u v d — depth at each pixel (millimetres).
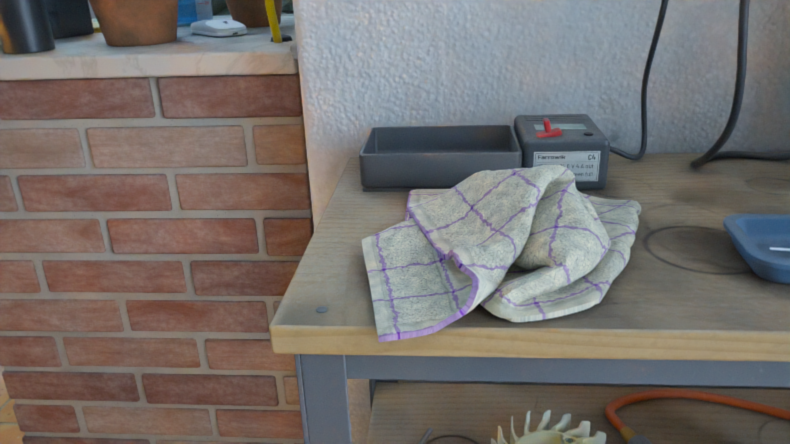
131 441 1109
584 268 434
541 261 439
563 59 725
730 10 690
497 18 713
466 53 729
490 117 756
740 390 842
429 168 634
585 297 424
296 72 845
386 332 403
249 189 912
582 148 615
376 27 726
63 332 1038
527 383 893
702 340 402
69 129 898
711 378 430
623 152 702
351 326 420
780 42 697
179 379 1049
